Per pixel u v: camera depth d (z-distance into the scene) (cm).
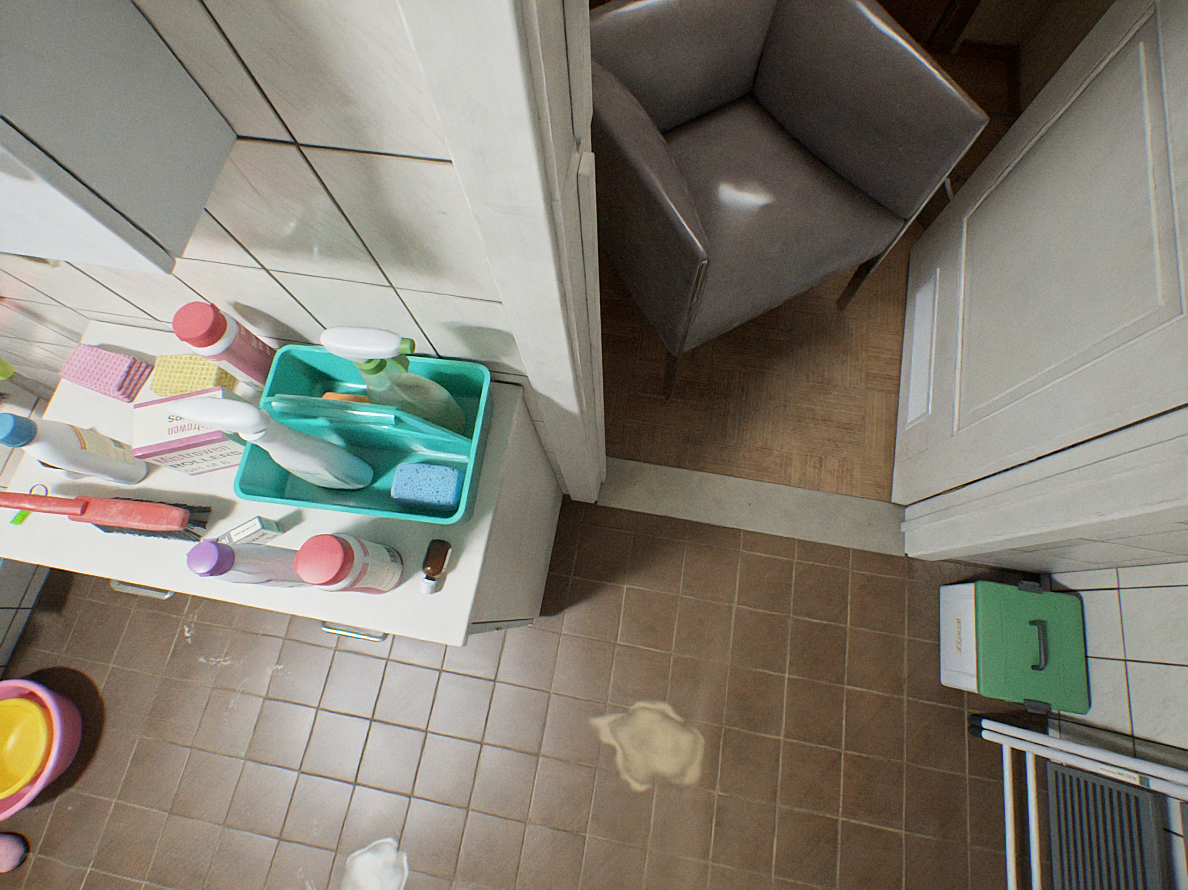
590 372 87.4
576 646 152.1
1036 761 140.0
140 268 39.7
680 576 156.7
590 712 147.0
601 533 161.0
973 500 126.8
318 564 60.9
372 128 41.1
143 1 34.5
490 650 152.6
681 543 159.4
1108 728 125.2
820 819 137.9
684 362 176.2
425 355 81.3
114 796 145.2
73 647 156.8
